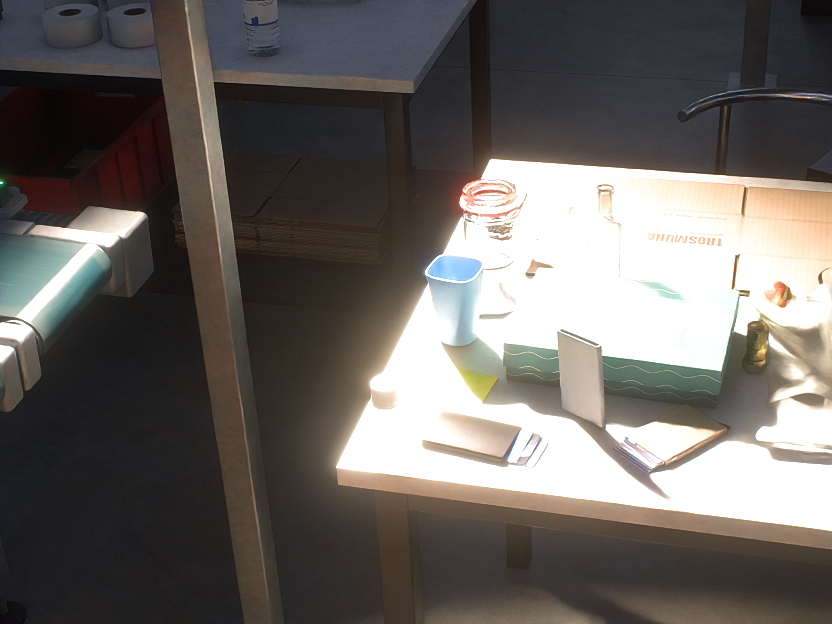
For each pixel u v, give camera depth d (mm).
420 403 1577
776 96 2514
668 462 1455
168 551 2555
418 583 1611
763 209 1935
